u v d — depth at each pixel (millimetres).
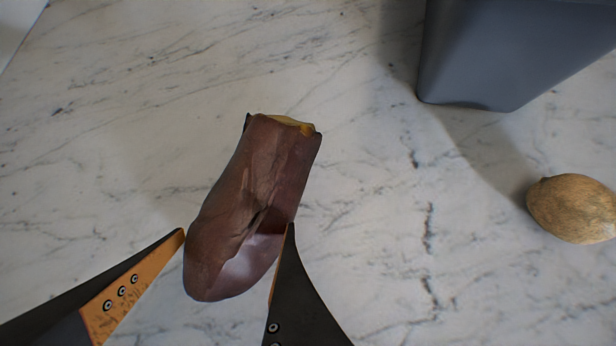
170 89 253
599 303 175
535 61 154
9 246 219
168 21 279
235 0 281
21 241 220
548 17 125
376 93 235
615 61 226
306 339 75
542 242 189
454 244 193
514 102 197
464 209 200
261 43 261
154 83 257
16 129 254
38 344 80
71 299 99
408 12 259
